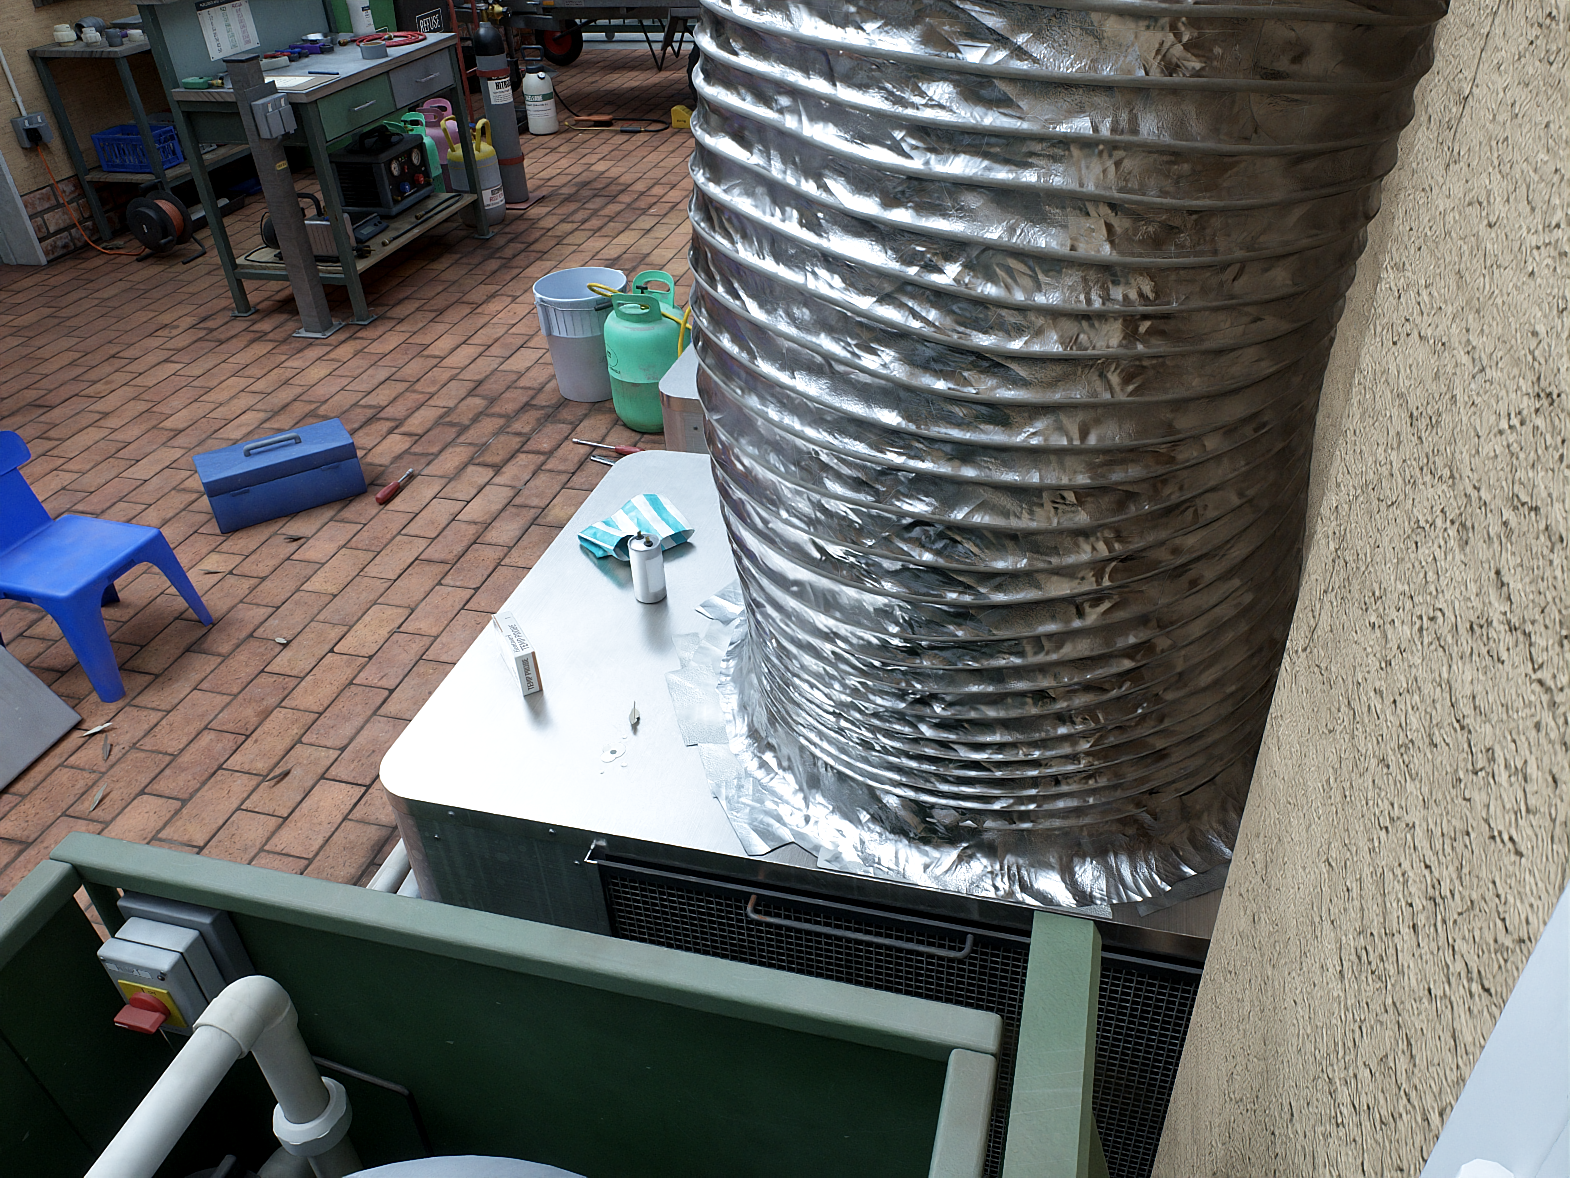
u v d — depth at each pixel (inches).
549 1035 52.18
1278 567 49.35
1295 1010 28.56
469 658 68.26
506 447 145.55
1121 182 35.18
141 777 98.97
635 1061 51.47
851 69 36.19
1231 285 37.88
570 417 151.64
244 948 54.75
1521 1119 8.62
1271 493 46.04
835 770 55.62
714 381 48.31
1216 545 44.70
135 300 195.04
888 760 52.44
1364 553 27.14
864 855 54.36
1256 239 37.24
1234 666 49.97
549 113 272.44
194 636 115.42
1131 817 52.55
